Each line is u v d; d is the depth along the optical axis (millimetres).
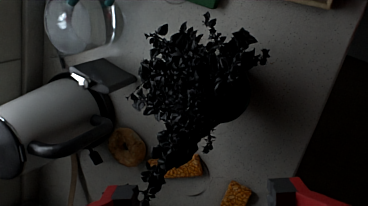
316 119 510
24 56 659
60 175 800
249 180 590
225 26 524
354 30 453
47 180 826
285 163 552
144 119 645
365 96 1231
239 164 589
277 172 563
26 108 532
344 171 1347
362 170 1317
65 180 798
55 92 592
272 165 563
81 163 757
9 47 625
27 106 537
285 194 133
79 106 603
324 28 467
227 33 526
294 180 143
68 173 786
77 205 808
